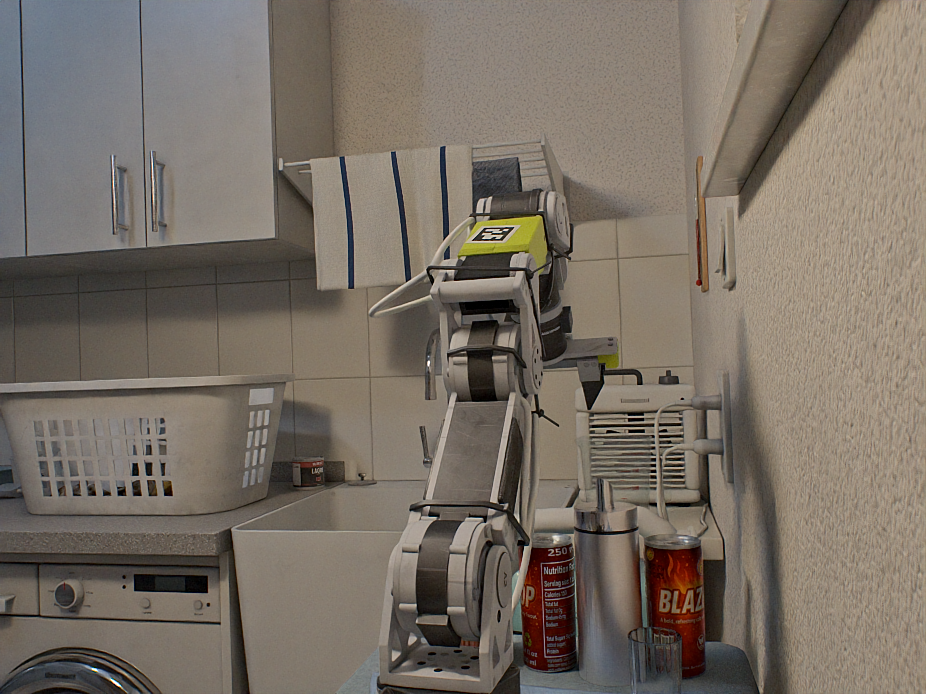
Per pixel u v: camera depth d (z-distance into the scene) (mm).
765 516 771
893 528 363
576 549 750
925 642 326
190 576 1460
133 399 1564
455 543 546
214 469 1579
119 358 2132
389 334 1973
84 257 1837
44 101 1794
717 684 721
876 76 360
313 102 1896
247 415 1641
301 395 2020
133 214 1742
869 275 385
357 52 2011
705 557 1218
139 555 1486
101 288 2147
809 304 526
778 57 466
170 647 1471
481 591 551
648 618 758
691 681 730
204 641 1457
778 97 539
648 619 758
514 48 1926
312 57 1901
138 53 1745
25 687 1481
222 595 1431
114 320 2137
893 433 357
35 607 1530
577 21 1895
